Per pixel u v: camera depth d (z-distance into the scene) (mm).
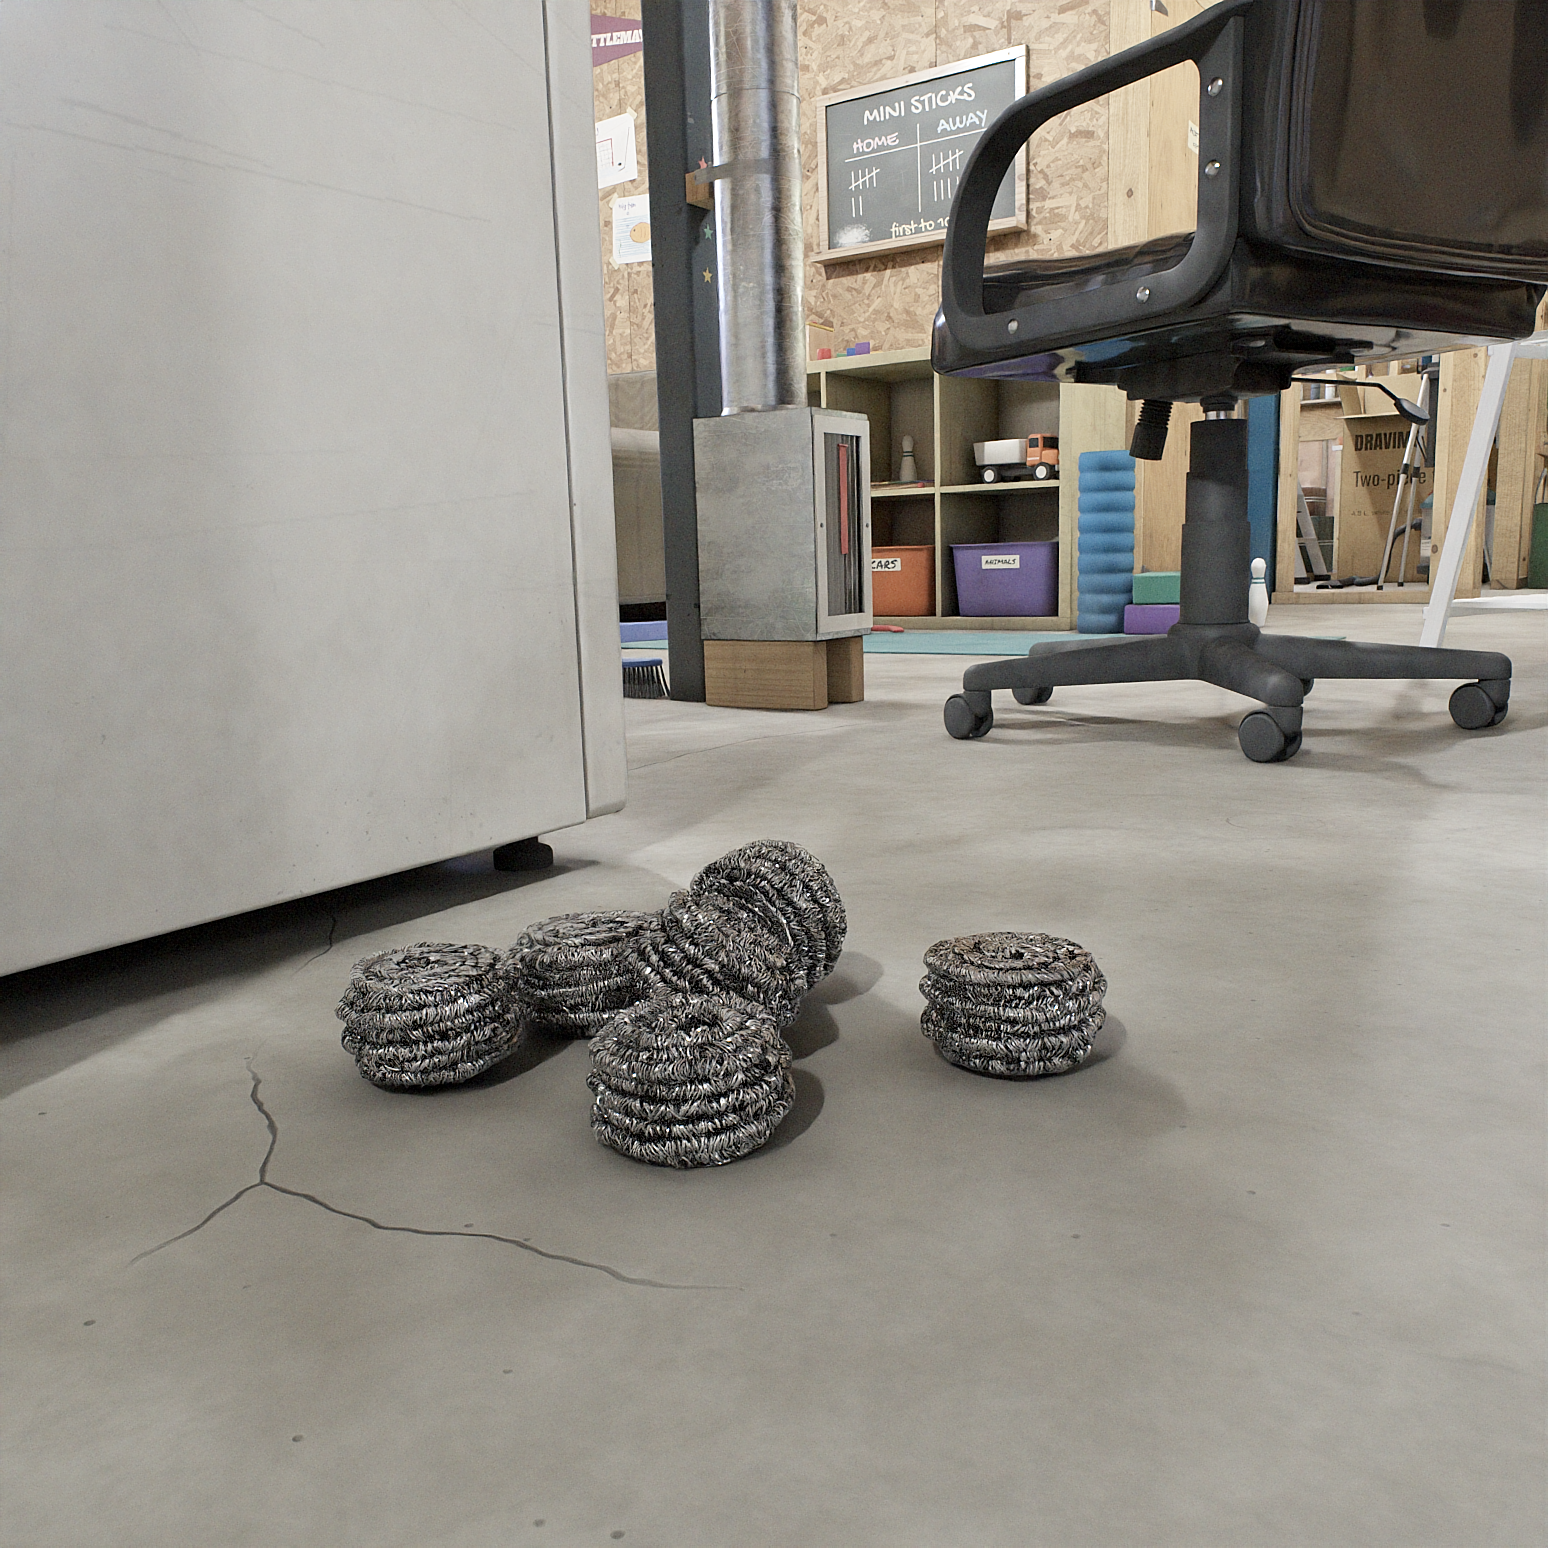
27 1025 675
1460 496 2091
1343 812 1101
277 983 731
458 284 833
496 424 867
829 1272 421
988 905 847
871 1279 416
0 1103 576
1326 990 669
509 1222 459
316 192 746
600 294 938
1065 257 1480
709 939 569
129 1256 444
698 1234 447
